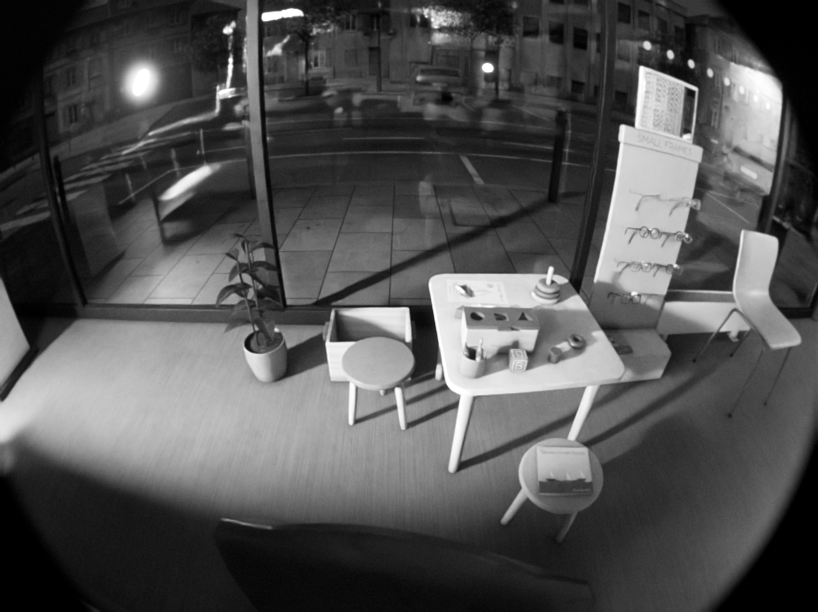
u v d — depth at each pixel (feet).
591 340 3.859
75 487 3.377
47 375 4.991
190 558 3.074
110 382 5.120
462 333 3.801
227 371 5.584
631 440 4.466
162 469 3.984
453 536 3.588
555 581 0.925
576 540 3.395
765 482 3.289
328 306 6.540
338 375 5.462
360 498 3.983
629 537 3.290
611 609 2.597
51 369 5.139
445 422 4.926
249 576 1.257
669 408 4.855
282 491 3.987
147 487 3.713
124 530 3.123
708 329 5.809
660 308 5.631
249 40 4.127
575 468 3.175
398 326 6.019
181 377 5.398
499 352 3.696
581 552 3.259
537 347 3.780
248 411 4.961
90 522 3.040
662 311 5.574
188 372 5.502
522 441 4.627
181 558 3.045
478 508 3.867
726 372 5.359
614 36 3.988
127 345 5.932
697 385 5.185
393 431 4.802
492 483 4.135
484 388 3.331
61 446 3.847
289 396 5.241
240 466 4.212
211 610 2.615
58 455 3.700
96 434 4.207
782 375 5.045
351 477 4.214
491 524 3.686
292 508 3.813
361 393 5.341
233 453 4.361
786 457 3.485
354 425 4.868
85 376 5.144
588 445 4.486
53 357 5.419
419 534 1.049
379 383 4.208
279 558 1.179
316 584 1.250
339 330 6.017
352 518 3.764
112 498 3.437
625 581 2.837
